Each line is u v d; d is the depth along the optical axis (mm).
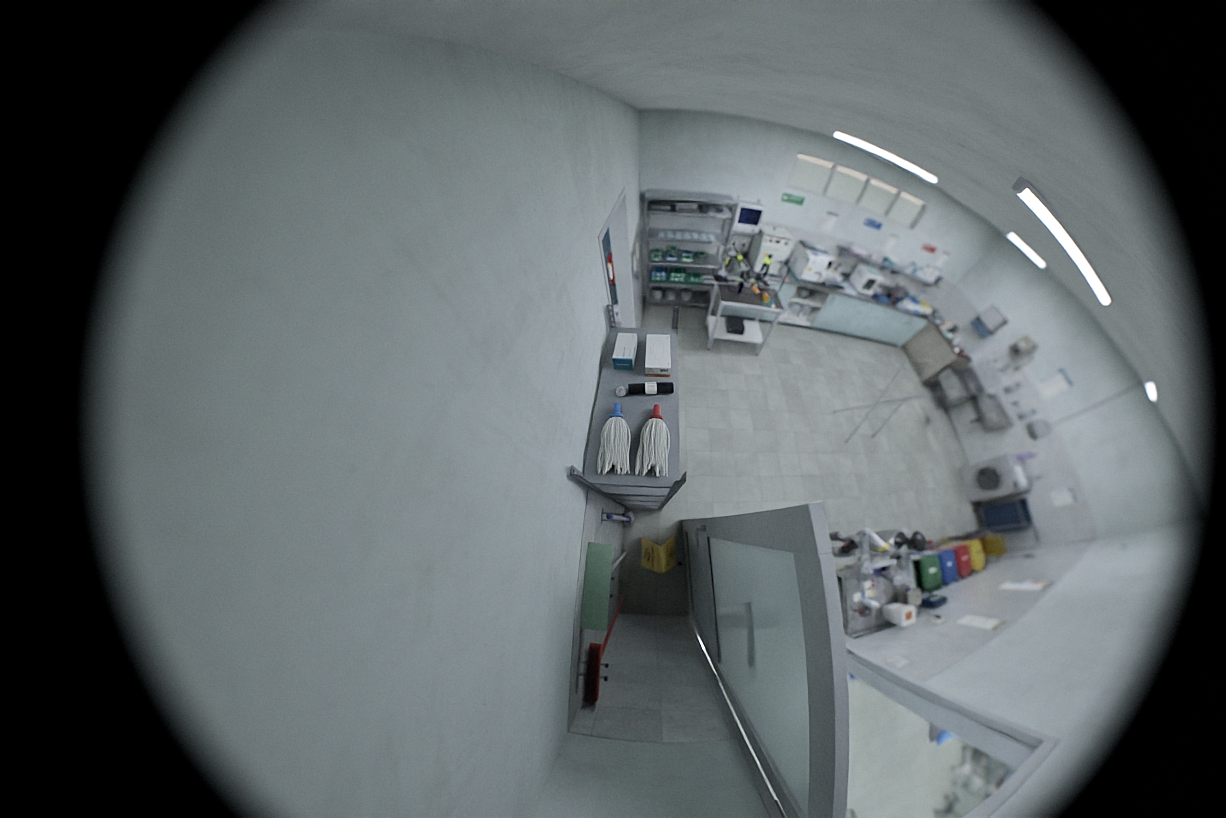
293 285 75
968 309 2240
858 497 2297
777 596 531
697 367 3179
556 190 466
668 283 3292
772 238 2413
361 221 111
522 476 472
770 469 2513
